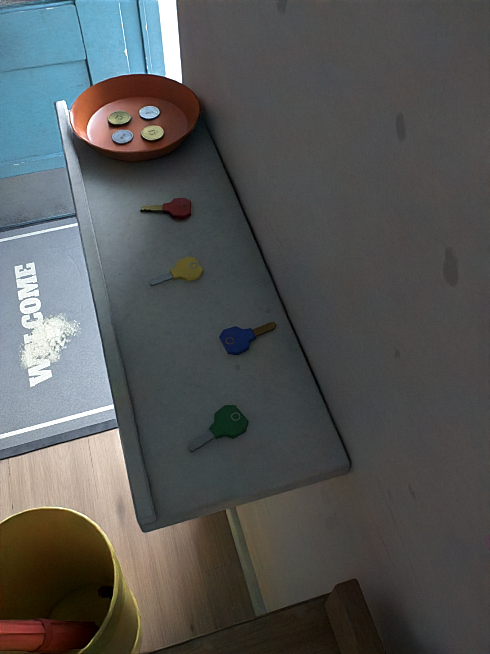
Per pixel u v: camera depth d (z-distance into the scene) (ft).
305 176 1.241
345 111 0.981
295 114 1.214
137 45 5.343
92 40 5.028
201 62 1.964
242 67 1.509
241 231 1.794
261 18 1.281
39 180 5.949
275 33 1.218
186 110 2.092
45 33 4.878
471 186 0.696
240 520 4.179
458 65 0.668
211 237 1.779
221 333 1.560
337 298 1.224
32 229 6.300
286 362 1.528
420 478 1.029
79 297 5.781
